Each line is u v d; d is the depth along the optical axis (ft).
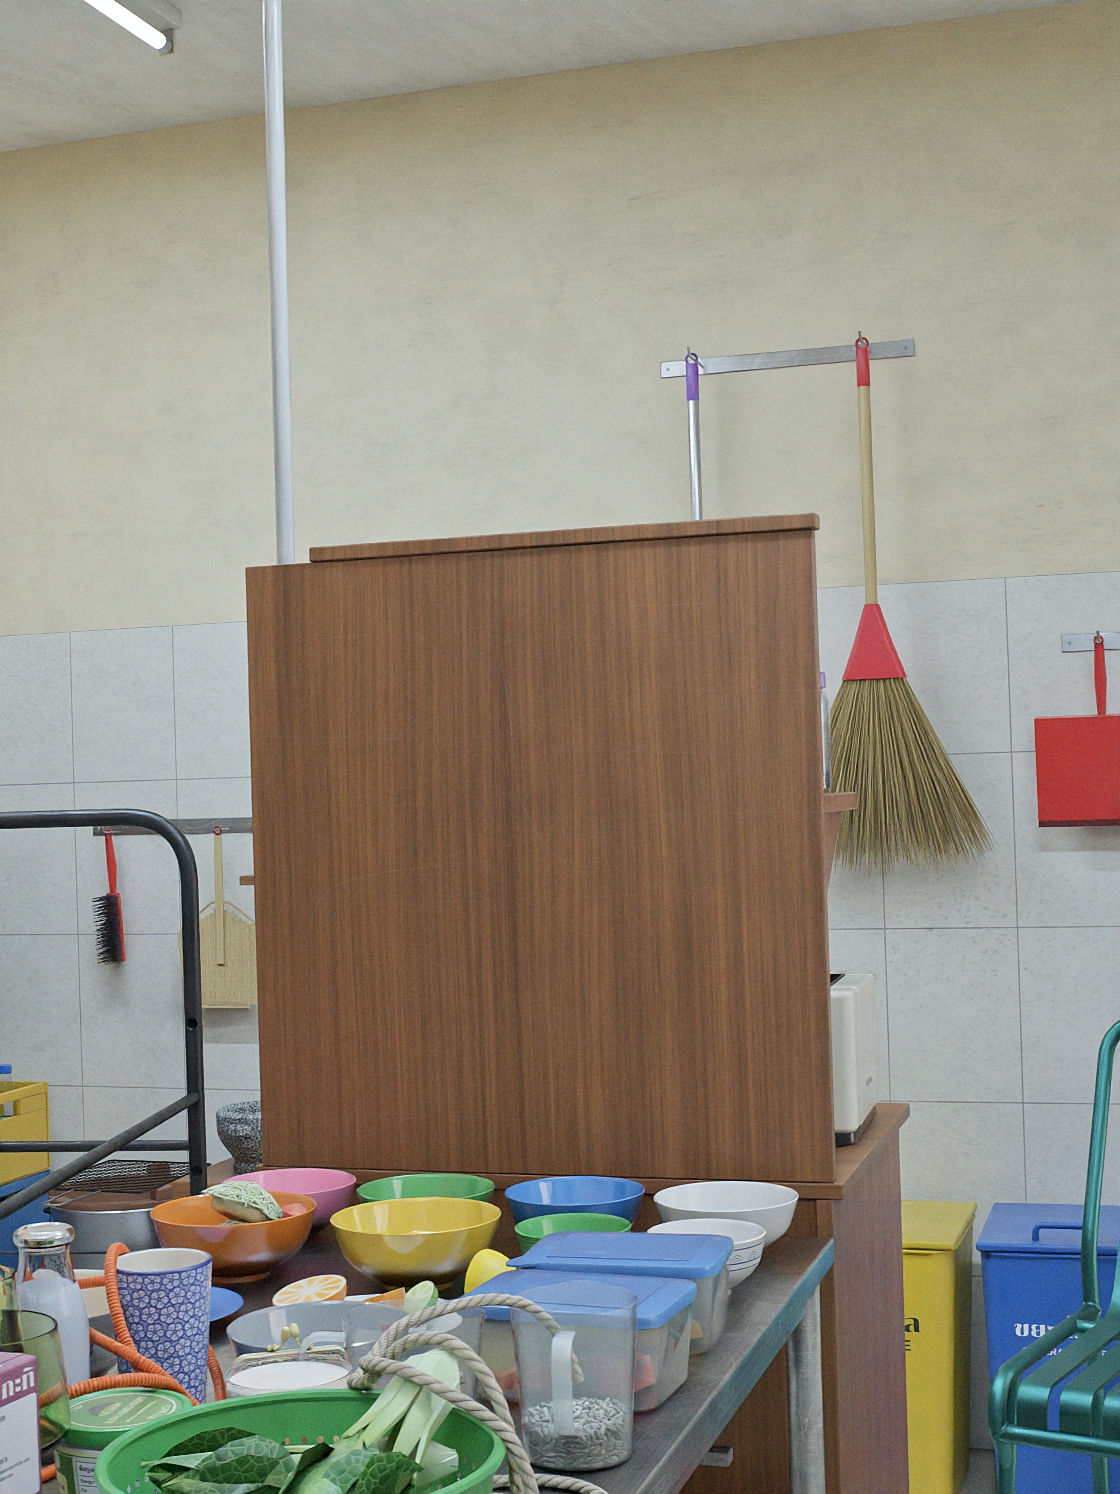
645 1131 7.436
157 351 14.387
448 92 13.748
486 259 13.652
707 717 7.384
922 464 12.766
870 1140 8.040
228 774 14.182
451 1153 7.661
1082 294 12.481
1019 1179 12.538
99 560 14.506
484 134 13.667
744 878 7.336
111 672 14.467
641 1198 7.011
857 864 12.555
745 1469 7.330
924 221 12.777
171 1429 4.215
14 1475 3.893
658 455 13.280
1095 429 12.451
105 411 14.506
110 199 14.516
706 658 7.387
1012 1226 11.688
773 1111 7.295
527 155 13.573
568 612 7.546
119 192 14.495
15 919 14.681
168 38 12.210
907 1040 12.755
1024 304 12.586
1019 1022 12.549
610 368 13.384
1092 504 12.452
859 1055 8.040
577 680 7.533
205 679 14.244
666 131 13.287
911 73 12.810
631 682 7.471
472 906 7.646
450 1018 7.668
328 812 7.826
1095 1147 10.614
